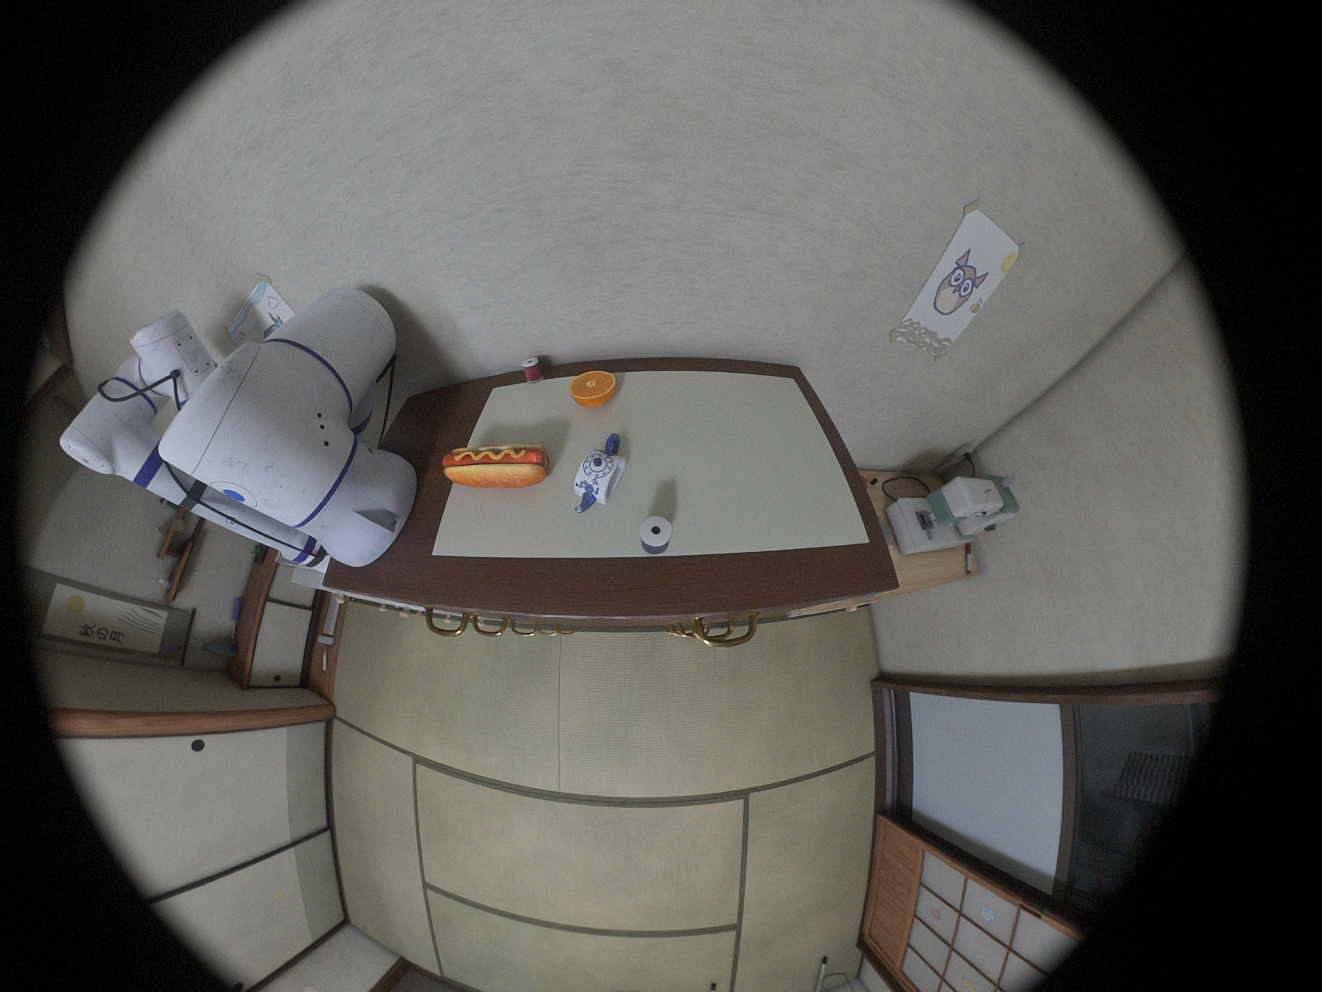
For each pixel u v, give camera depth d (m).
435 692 1.049
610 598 0.252
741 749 0.907
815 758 0.833
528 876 0.611
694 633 0.474
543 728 0.993
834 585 0.241
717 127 0.115
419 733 0.938
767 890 0.519
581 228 0.233
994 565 0.469
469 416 0.390
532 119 0.104
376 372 0.271
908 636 0.838
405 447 0.374
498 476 0.279
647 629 1.193
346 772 0.749
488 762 0.901
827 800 0.716
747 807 0.767
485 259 0.251
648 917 0.499
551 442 0.343
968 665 0.505
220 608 0.598
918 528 0.533
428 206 0.164
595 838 0.735
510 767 0.897
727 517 0.282
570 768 0.905
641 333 0.391
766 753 0.883
